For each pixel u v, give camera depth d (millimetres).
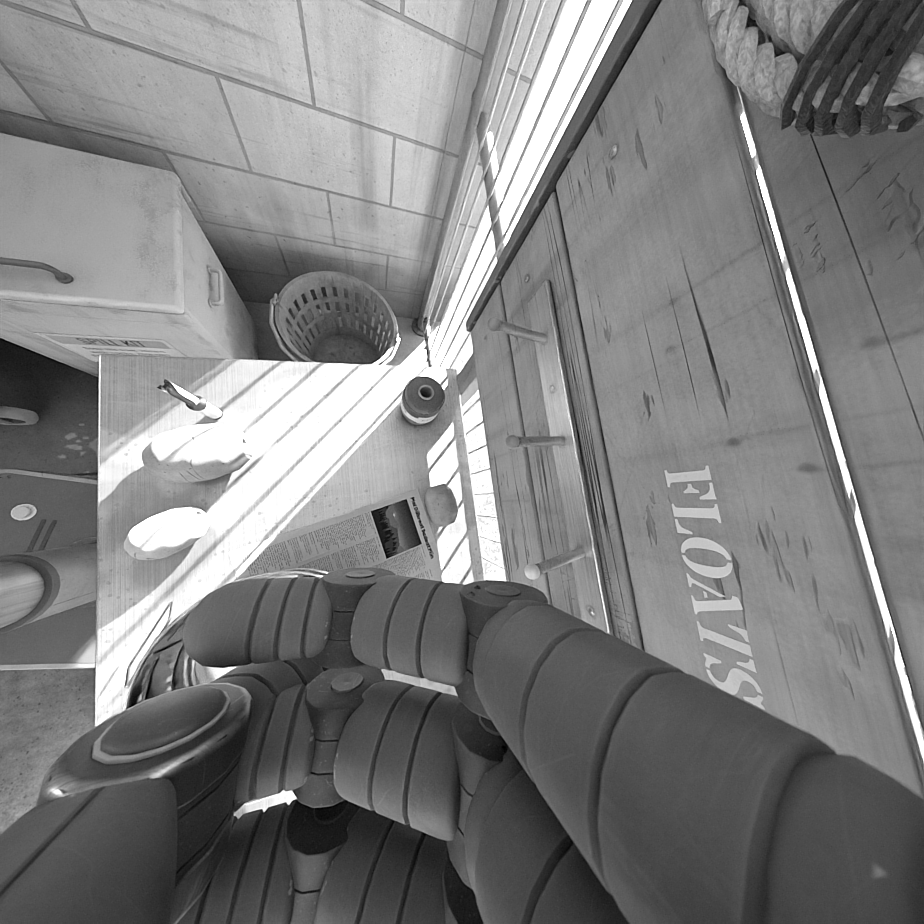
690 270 201
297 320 1160
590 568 313
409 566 555
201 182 825
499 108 750
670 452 226
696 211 195
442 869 75
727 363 186
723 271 184
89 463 1035
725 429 190
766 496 174
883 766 141
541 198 339
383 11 578
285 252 1081
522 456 444
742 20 110
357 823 84
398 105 719
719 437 194
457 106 736
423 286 1352
